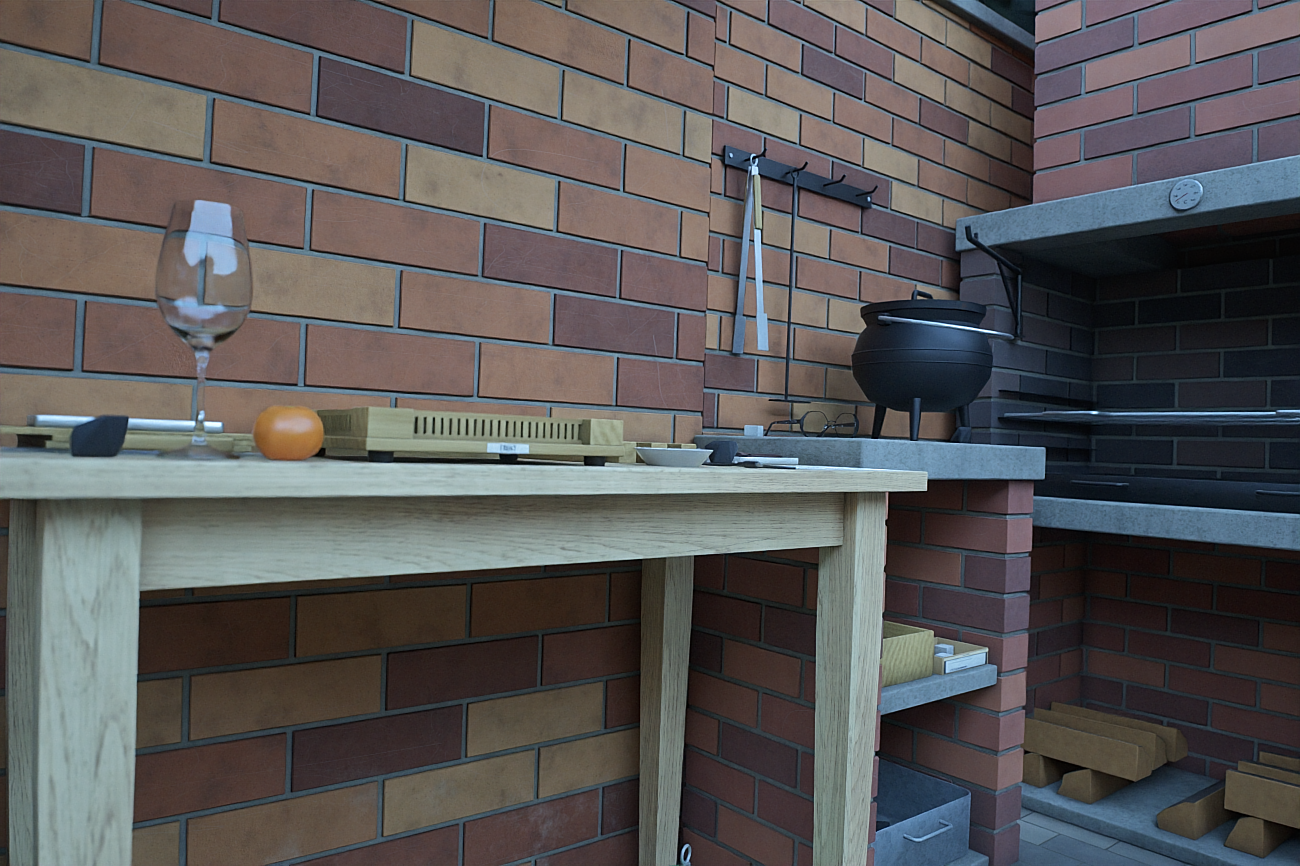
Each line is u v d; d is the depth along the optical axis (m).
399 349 1.470
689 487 1.077
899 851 1.710
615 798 1.759
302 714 1.378
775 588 1.677
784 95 2.031
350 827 1.427
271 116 1.337
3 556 1.136
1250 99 1.862
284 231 1.352
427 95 1.493
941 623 1.979
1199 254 2.519
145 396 1.238
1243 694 2.303
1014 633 1.895
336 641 1.411
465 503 0.964
